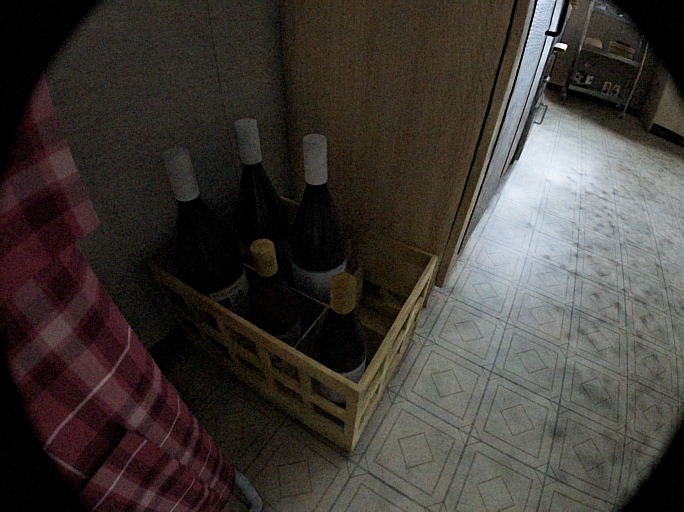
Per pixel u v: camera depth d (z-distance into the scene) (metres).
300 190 0.776
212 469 0.319
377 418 0.579
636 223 1.132
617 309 0.801
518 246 0.978
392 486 0.495
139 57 0.377
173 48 0.411
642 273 0.916
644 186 1.391
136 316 0.536
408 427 0.569
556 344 0.714
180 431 0.250
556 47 1.041
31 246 0.096
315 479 0.498
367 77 0.527
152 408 0.209
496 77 0.432
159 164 0.470
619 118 2.304
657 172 1.551
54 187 0.098
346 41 0.508
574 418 0.583
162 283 0.518
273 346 0.412
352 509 0.468
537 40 0.540
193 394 0.589
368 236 0.591
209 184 0.570
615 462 0.514
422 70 0.474
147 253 0.512
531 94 0.901
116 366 0.171
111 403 0.171
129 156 0.424
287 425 0.561
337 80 0.559
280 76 0.609
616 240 1.037
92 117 0.359
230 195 0.625
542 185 1.293
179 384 0.601
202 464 0.294
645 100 2.328
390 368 0.570
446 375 0.650
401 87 0.507
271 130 0.651
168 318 0.604
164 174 0.485
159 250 0.531
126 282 0.495
